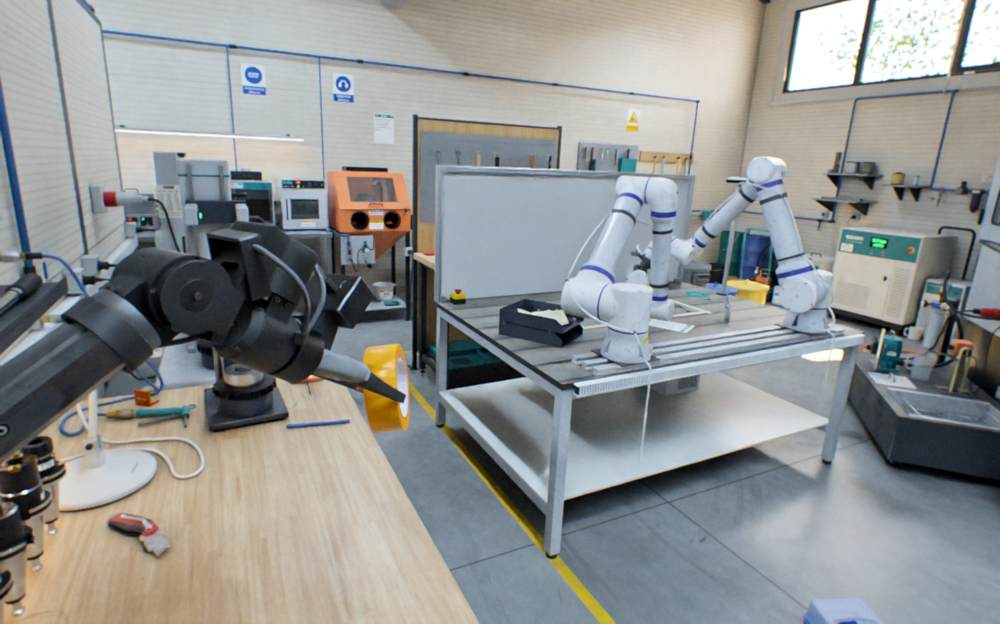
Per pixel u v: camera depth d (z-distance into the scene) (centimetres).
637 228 366.4
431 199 386.8
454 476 277.0
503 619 191.3
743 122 770.5
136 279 39.1
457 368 377.5
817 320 265.8
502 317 252.9
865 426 351.8
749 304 334.3
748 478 286.1
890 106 610.3
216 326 42.2
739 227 800.4
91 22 264.7
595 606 198.4
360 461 119.6
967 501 273.6
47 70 185.3
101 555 89.0
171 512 100.3
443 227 303.0
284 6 489.8
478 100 591.0
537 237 332.4
